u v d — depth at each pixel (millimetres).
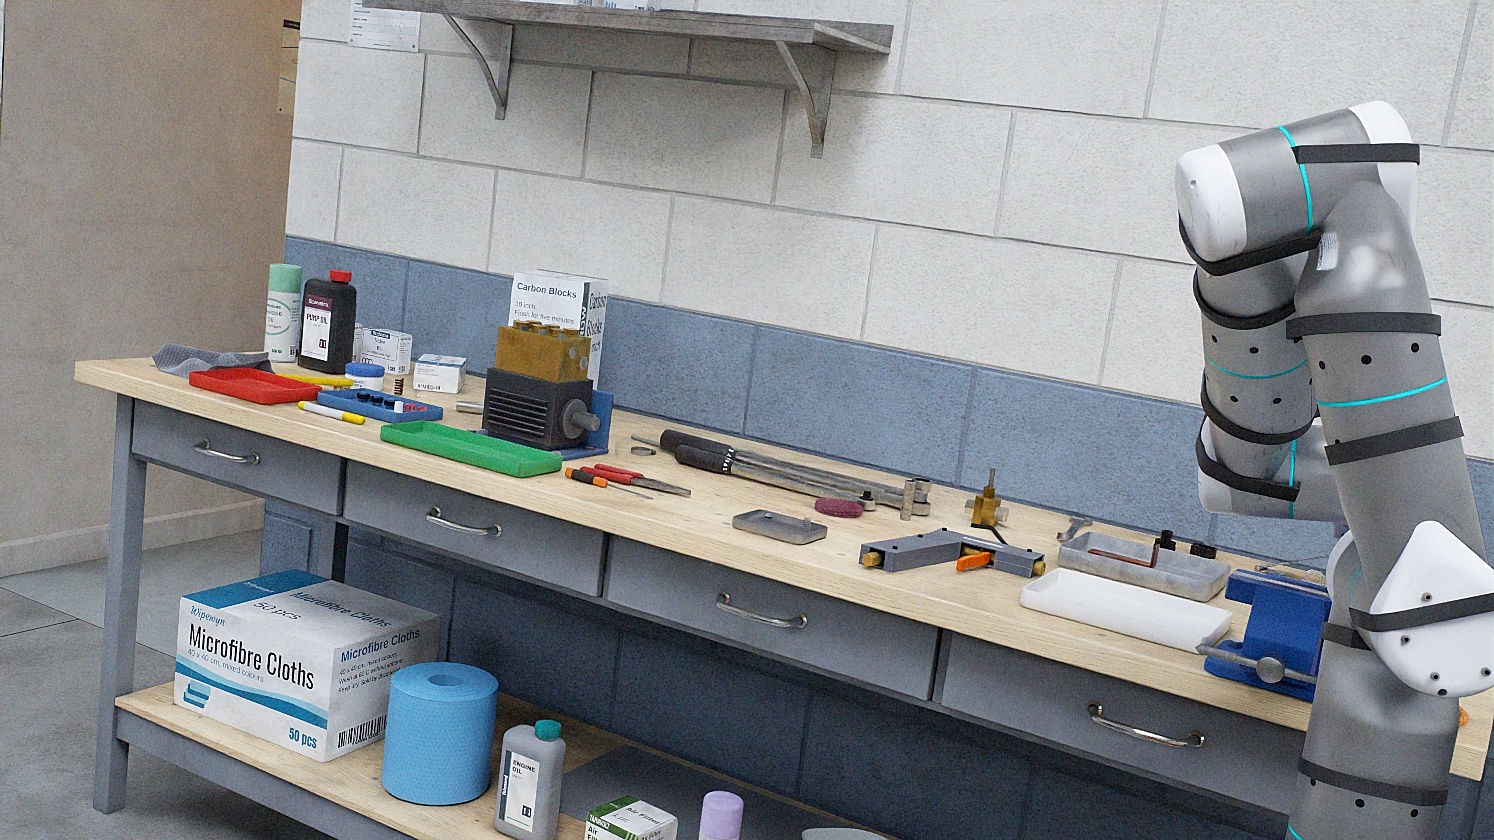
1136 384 2413
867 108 2617
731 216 2777
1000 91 2490
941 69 2540
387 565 3304
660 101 2836
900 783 2692
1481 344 2153
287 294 2946
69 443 4252
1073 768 2521
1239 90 2295
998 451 2544
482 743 2559
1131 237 2397
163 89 4294
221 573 4407
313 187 3325
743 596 2073
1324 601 1596
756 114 2732
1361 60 2204
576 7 2555
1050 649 1790
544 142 2985
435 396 2818
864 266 2645
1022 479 2526
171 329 4483
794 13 2676
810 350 2715
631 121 2874
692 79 2800
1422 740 1285
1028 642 1803
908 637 1947
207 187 4496
